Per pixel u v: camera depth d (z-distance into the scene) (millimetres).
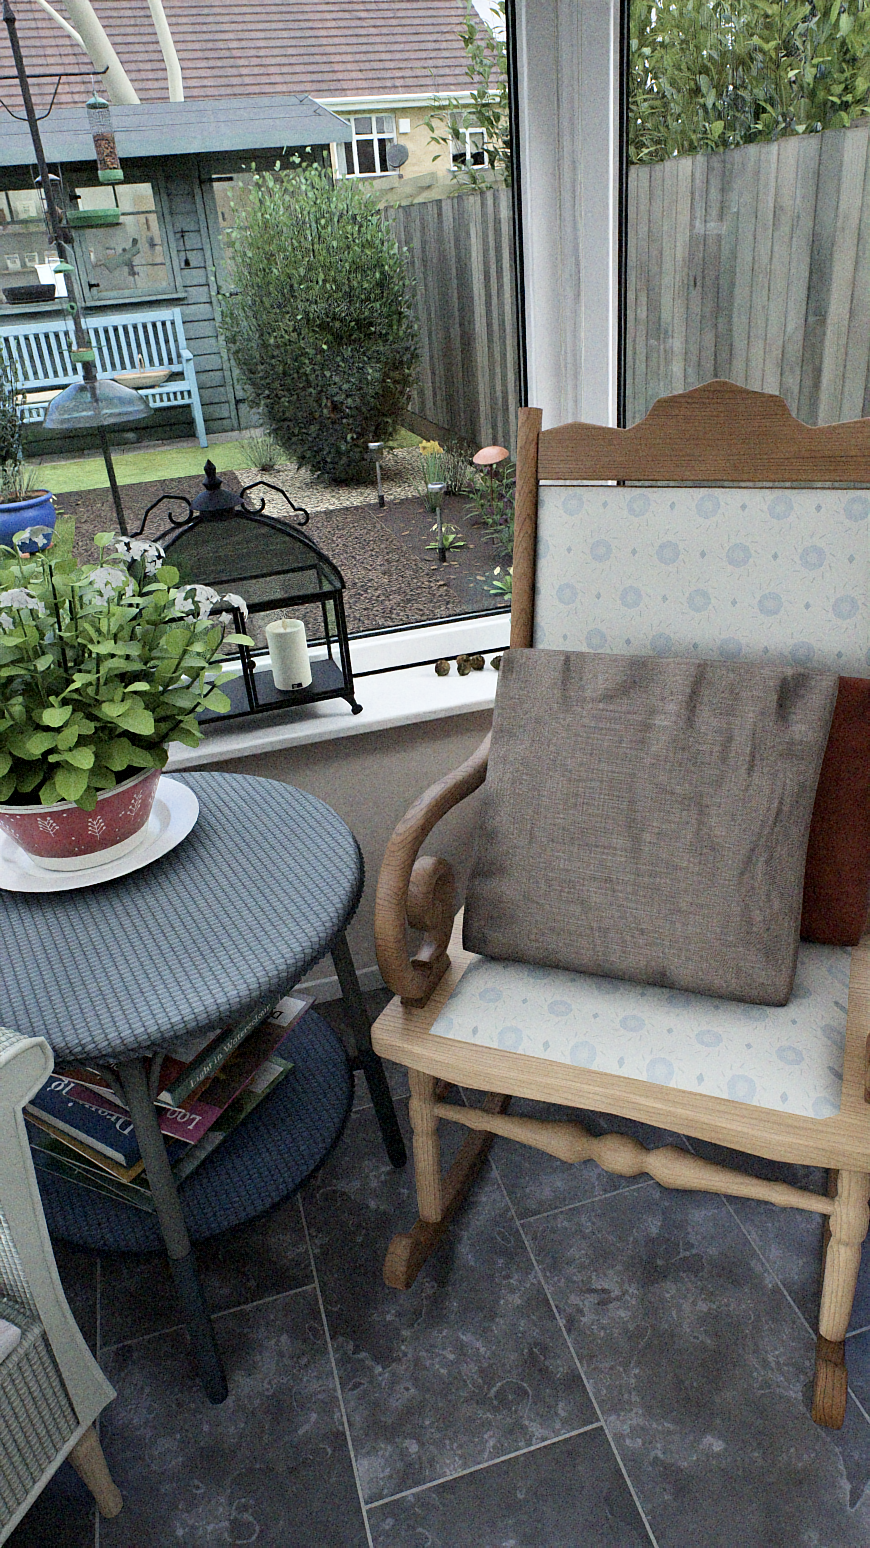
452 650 1921
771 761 1183
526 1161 1608
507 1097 1695
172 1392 1326
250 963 1120
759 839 1187
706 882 1200
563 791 1244
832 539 1268
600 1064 1186
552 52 1533
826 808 1272
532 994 1284
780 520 1287
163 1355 1372
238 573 1575
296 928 1170
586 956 1279
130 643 1218
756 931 1200
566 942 1282
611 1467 1206
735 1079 1138
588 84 1545
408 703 1764
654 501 1346
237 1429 1278
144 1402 1317
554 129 1580
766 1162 1571
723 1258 1433
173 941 1167
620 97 1549
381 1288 1434
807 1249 1435
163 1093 1241
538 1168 1594
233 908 1216
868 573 1265
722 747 1185
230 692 1745
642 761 1205
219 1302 1434
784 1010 1228
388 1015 1297
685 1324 1353
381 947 1208
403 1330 1376
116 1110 1307
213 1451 1257
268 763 1736
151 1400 1319
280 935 1161
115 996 1088
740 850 1190
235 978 1099
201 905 1226
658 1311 1372
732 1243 1453
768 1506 1157
